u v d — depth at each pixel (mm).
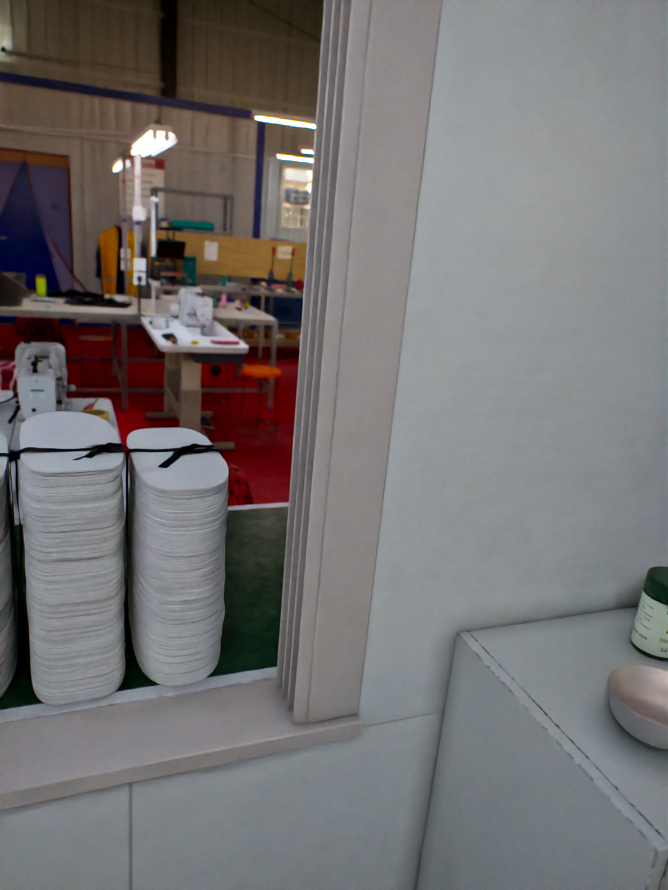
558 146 895
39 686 1052
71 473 971
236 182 9181
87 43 10530
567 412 1045
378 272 859
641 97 915
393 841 1219
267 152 11950
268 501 3869
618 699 875
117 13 10543
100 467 983
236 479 2845
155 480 1027
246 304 6404
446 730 1146
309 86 11845
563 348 1003
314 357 905
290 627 1067
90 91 8241
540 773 915
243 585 1444
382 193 828
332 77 828
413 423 954
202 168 8977
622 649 1099
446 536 1039
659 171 963
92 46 10552
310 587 981
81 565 1022
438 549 1042
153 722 1033
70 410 2610
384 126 803
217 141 8937
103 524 1007
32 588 1016
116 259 8844
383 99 793
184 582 1057
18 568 1434
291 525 1046
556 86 868
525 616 1155
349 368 888
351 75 776
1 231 8421
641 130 931
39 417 1192
